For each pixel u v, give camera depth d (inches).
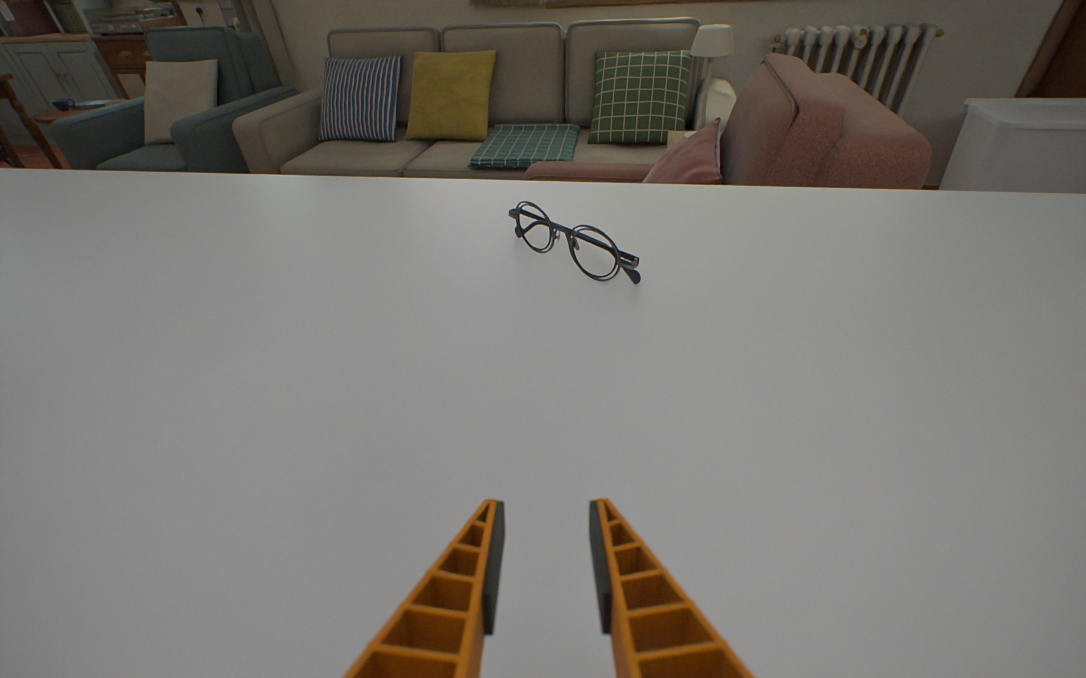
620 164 53.98
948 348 12.11
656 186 21.35
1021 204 18.30
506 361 12.49
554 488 9.43
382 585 8.10
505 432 10.61
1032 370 11.37
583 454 10.05
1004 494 8.90
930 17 81.67
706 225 18.11
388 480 9.76
